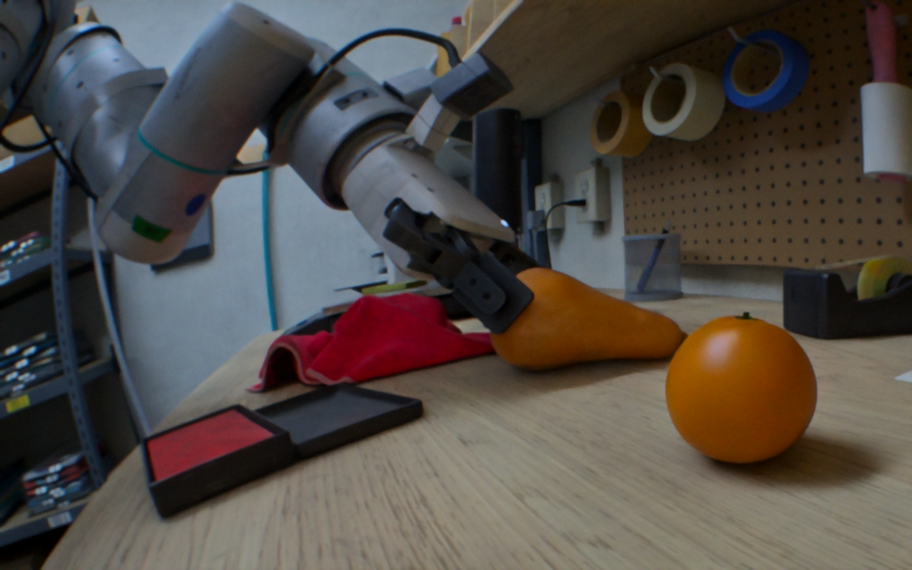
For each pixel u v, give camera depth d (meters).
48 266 0.600
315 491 0.161
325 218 1.387
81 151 0.145
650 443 0.200
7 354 0.481
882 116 0.397
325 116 0.250
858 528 0.135
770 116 0.569
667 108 0.638
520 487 0.166
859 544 0.127
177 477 0.136
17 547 0.620
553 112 1.037
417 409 0.238
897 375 0.292
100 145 0.152
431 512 0.149
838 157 0.519
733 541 0.132
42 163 0.435
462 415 0.242
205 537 0.124
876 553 0.123
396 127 0.287
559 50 0.648
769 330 0.156
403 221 0.236
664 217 0.786
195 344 1.207
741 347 0.153
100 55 0.118
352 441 0.211
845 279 0.604
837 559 0.122
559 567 0.122
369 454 0.196
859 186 0.512
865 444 0.192
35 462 0.783
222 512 0.141
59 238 0.527
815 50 0.481
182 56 0.765
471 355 0.378
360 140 0.269
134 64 0.153
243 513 0.142
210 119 0.193
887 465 0.173
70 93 0.110
